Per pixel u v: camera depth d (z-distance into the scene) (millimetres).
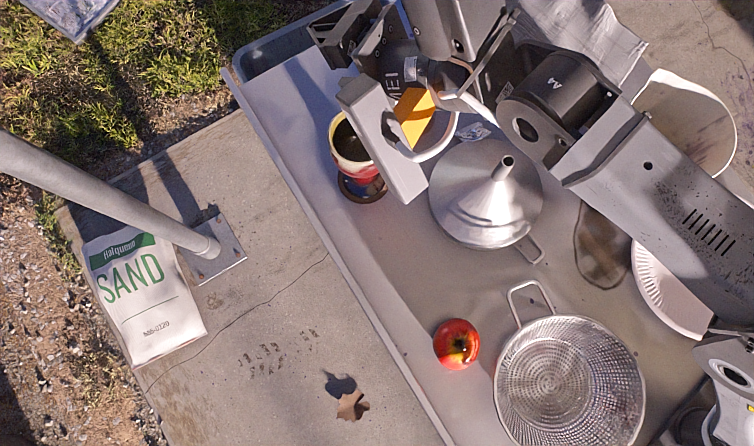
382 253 709
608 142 327
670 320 673
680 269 334
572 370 676
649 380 673
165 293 1453
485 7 333
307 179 731
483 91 374
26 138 1656
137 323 1438
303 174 733
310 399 1487
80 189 861
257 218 1601
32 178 764
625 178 324
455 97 400
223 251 1572
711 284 319
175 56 1718
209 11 1755
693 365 677
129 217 1041
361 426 1471
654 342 683
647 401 667
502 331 686
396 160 404
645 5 1763
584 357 676
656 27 1745
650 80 596
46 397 1489
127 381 1506
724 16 1754
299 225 1597
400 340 684
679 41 1734
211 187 1622
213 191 1620
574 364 676
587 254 709
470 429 660
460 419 662
